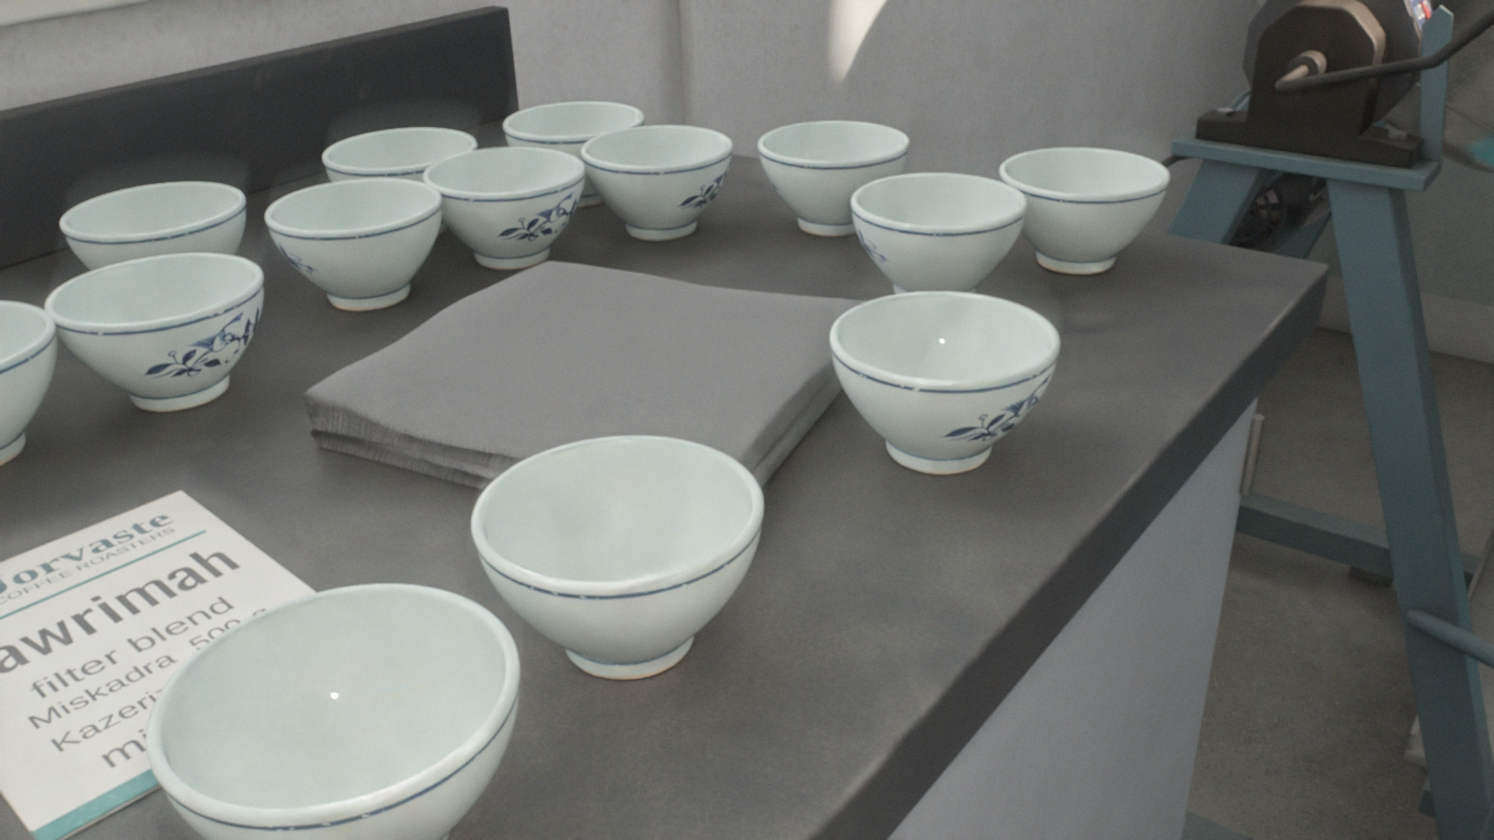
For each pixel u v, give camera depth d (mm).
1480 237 2537
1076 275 662
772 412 485
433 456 489
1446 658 1127
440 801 283
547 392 507
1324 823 1520
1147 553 610
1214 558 732
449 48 919
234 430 531
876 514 461
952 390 442
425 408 502
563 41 1037
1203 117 1082
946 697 376
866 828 352
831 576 427
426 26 898
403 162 765
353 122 869
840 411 533
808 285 659
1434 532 1091
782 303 585
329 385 503
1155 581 636
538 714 369
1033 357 492
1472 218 2532
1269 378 618
